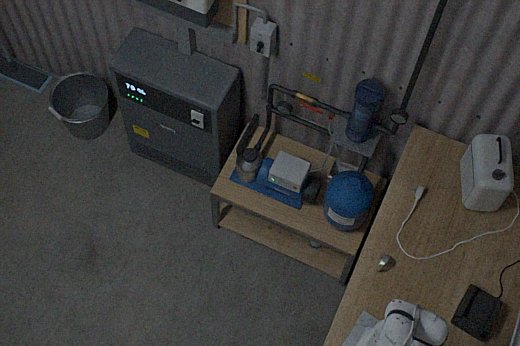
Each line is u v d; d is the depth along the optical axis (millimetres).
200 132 3217
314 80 2950
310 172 3090
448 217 2678
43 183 3692
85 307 3398
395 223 2661
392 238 2632
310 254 3482
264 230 3534
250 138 3389
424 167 2774
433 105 2771
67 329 3348
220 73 3073
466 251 2617
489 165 2531
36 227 3579
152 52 3114
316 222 3197
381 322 2199
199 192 3692
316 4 2598
